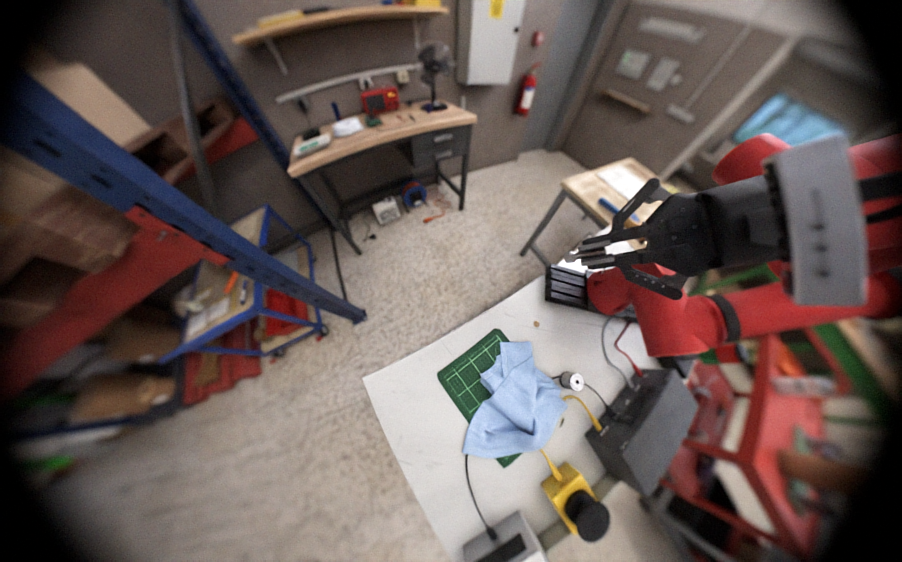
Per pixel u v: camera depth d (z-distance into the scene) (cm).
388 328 119.0
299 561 41.2
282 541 45.6
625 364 38.9
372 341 114.3
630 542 42.5
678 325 21.7
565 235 160.5
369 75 84.8
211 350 58.3
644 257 12.7
